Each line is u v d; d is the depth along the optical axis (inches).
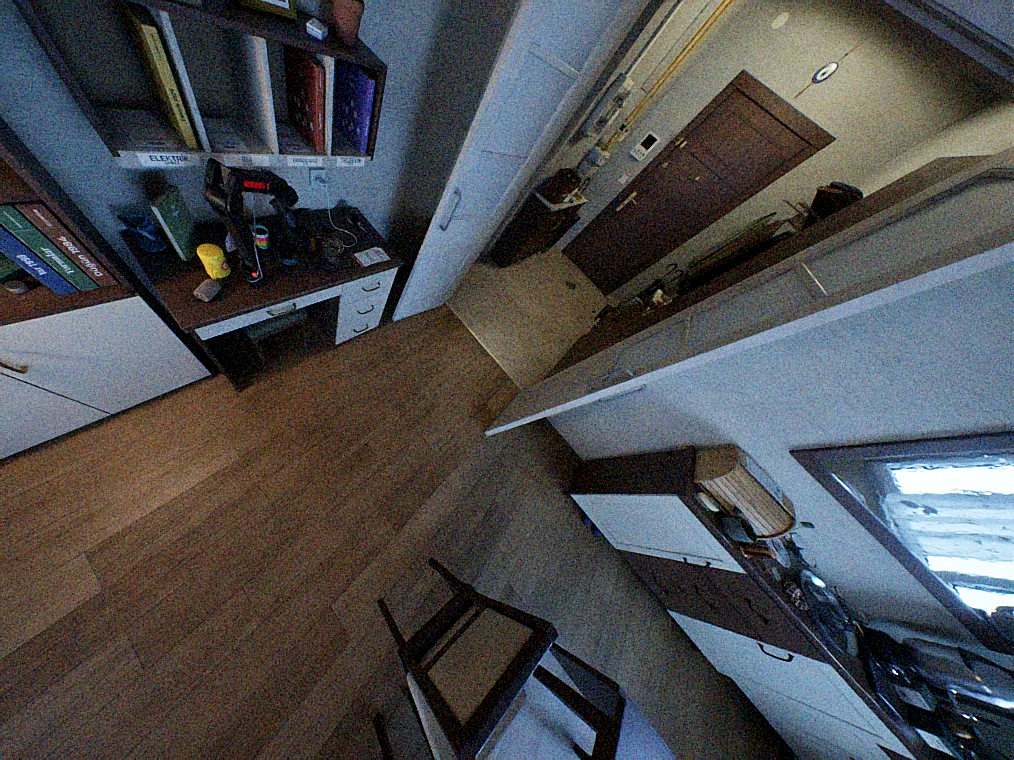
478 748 21.59
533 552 69.04
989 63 26.71
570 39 37.49
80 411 42.75
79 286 30.68
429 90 50.14
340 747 41.87
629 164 128.70
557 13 33.46
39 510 41.32
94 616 38.75
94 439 47.36
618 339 75.53
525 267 140.71
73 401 40.43
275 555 49.46
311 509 54.91
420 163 63.44
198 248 36.20
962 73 73.78
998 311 31.27
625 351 56.53
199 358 53.31
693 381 55.85
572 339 125.27
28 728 33.09
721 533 50.60
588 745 54.37
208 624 42.52
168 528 45.76
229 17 23.94
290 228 39.50
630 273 148.57
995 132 59.39
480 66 52.98
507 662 27.17
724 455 54.73
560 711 55.23
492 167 51.11
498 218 67.96
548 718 53.89
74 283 30.15
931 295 33.63
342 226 55.54
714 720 66.81
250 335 49.76
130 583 41.42
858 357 39.76
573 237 160.54
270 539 50.24
